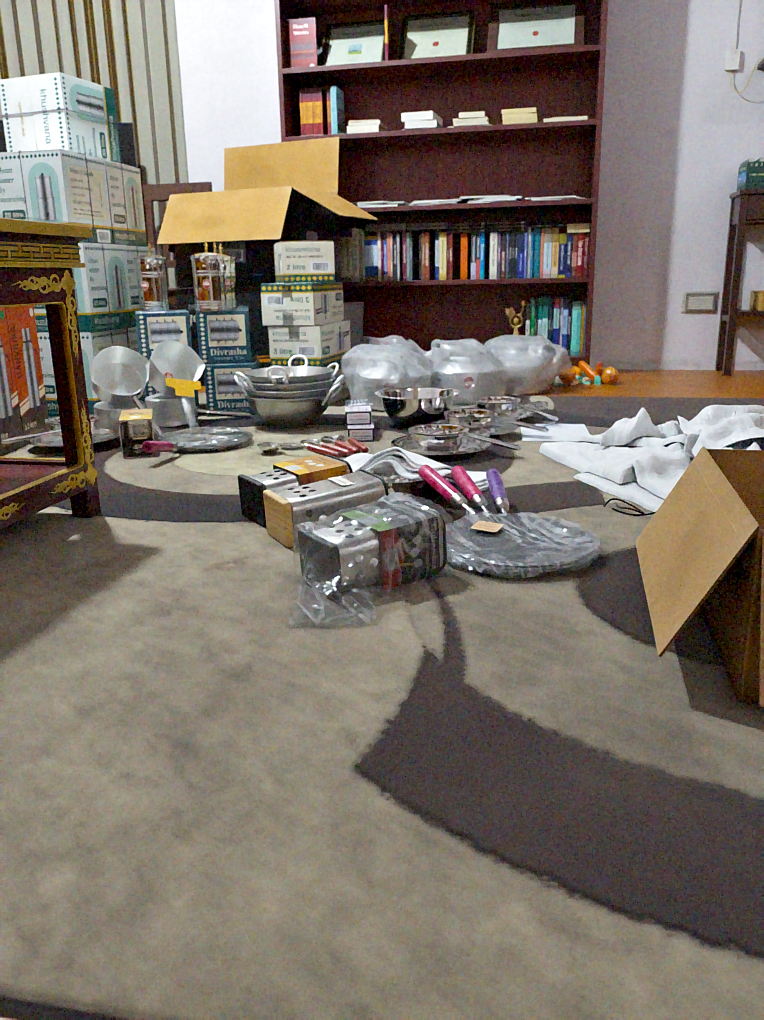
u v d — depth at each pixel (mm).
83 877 694
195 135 4383
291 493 1559
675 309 4121
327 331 3157
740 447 1834
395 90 4094
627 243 4083
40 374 2656
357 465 2070
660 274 4091
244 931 633
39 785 822
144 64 4400
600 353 4255
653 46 3827
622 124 3943
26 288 1509
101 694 1001
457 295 4306
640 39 3830
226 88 4283
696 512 1131
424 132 3825
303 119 4020
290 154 3925
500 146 4064
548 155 4029
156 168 4516
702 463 1243
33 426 2603
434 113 3843
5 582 1383
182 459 2303
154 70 4365
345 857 711
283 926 637
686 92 3850
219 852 720
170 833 747
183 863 708
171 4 4250
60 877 694
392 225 4066
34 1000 578
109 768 848
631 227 4059
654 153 3948
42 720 944
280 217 3460
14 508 1499
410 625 1179
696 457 1295
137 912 654
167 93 4421
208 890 676
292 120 4055
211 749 879
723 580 1070
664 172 3962
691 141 3901
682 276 4072
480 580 1347
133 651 1115
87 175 2974
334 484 1590
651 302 4135
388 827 748
